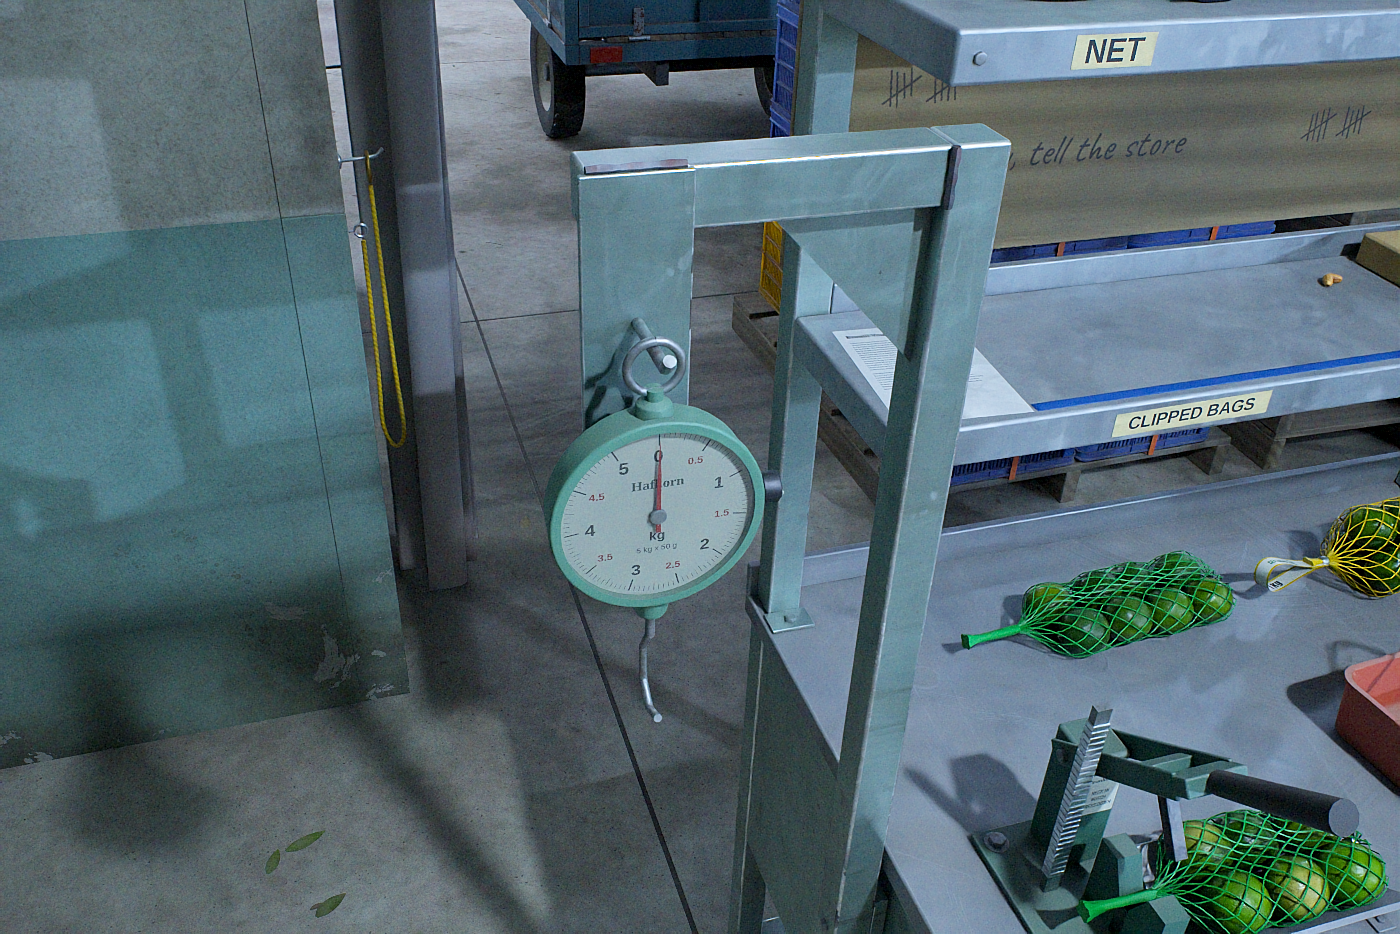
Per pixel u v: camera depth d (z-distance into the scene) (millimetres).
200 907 2040
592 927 2030
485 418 3418
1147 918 989
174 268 1873
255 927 2011
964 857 1119
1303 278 1304
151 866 2107
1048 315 1207
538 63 5540
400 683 2462
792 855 1448
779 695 1409
